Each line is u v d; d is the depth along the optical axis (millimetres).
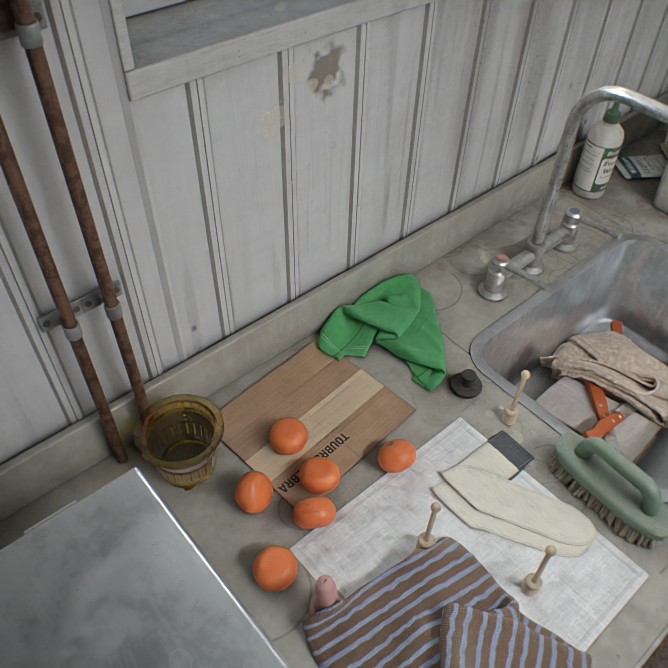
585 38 1153
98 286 758
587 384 1200
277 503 869
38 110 595
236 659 502
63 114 613
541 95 1166
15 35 535
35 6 532
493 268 1103
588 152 1293
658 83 1474
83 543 563
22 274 679
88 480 886
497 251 1233
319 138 859
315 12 729
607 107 1365
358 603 762
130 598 532
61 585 538
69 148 589
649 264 1281
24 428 807
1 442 795
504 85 1071
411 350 1026
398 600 777
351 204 981
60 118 567
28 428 812
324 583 703
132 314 817
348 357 1046
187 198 771
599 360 1258
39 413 810
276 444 894
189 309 883
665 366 1245
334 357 1037
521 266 1147
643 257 1283
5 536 828
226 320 940
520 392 915
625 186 1391
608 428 1092
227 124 748
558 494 885
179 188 755
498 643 716
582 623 766
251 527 845
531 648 719
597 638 756
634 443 1097
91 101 620
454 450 928
